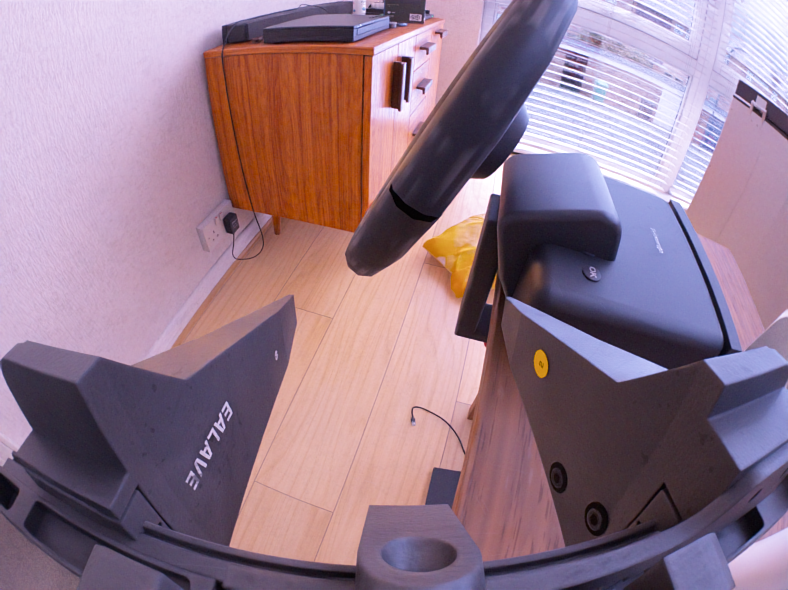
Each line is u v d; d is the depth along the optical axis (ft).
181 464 0.175
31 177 1.275
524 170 0.865
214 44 2.443
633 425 0.165
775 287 2.001
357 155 2.711
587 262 0.721
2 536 1.123
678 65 3.956
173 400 0.174
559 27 0.368
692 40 3.483
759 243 2.165
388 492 2.373
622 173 5.591
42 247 1.493
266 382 0.295
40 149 1.278
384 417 2.796
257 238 4.149
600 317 0.646
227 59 2.334
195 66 2.356
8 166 1.070
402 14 3.197
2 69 0.741
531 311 0.316
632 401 0.168
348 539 2.105
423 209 0.483
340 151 2.725
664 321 0.619
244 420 0.256
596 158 5.904
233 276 3.742
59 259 1.659
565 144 5.747
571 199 0.725
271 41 2.220
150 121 2.144
